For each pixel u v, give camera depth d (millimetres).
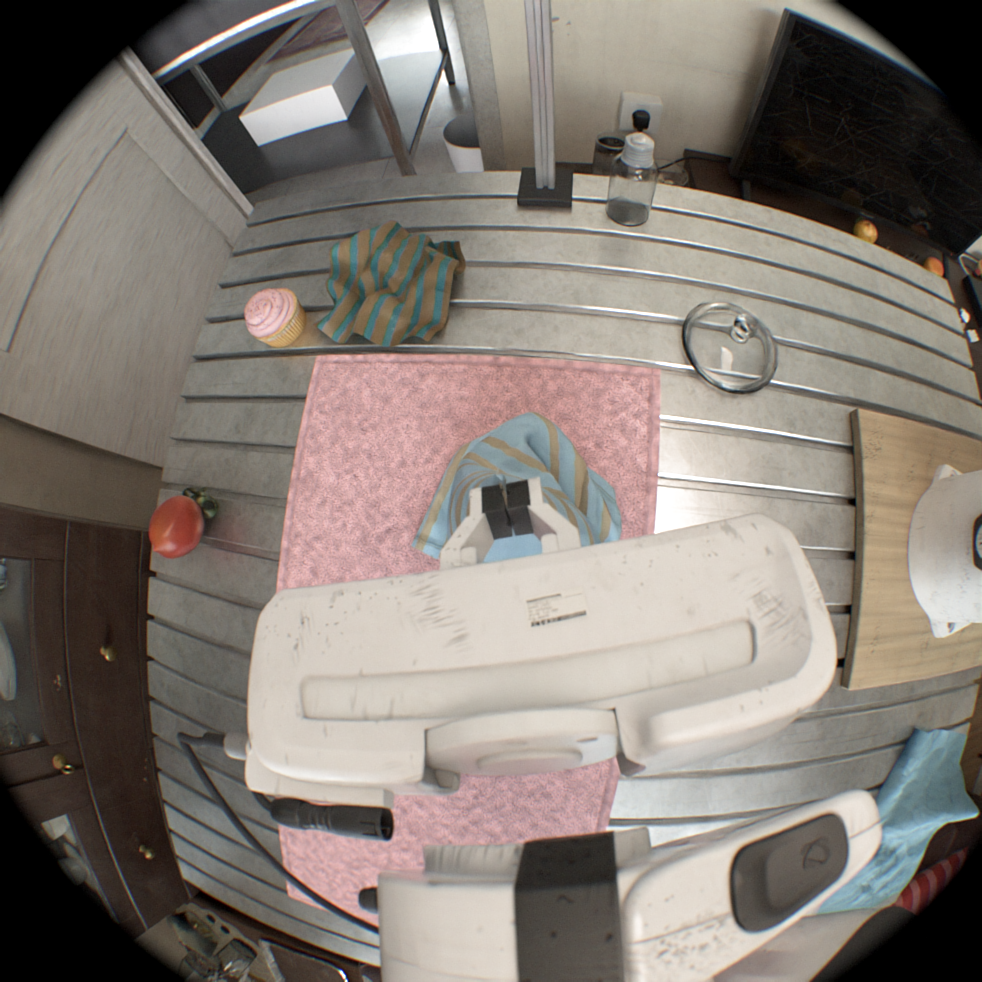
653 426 371
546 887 59
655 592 129
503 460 355
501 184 434
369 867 321
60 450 623
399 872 83
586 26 477
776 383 374
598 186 424
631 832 83
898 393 358
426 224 431
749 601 120
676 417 374
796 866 56
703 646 116
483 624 133
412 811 330
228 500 397
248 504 394
